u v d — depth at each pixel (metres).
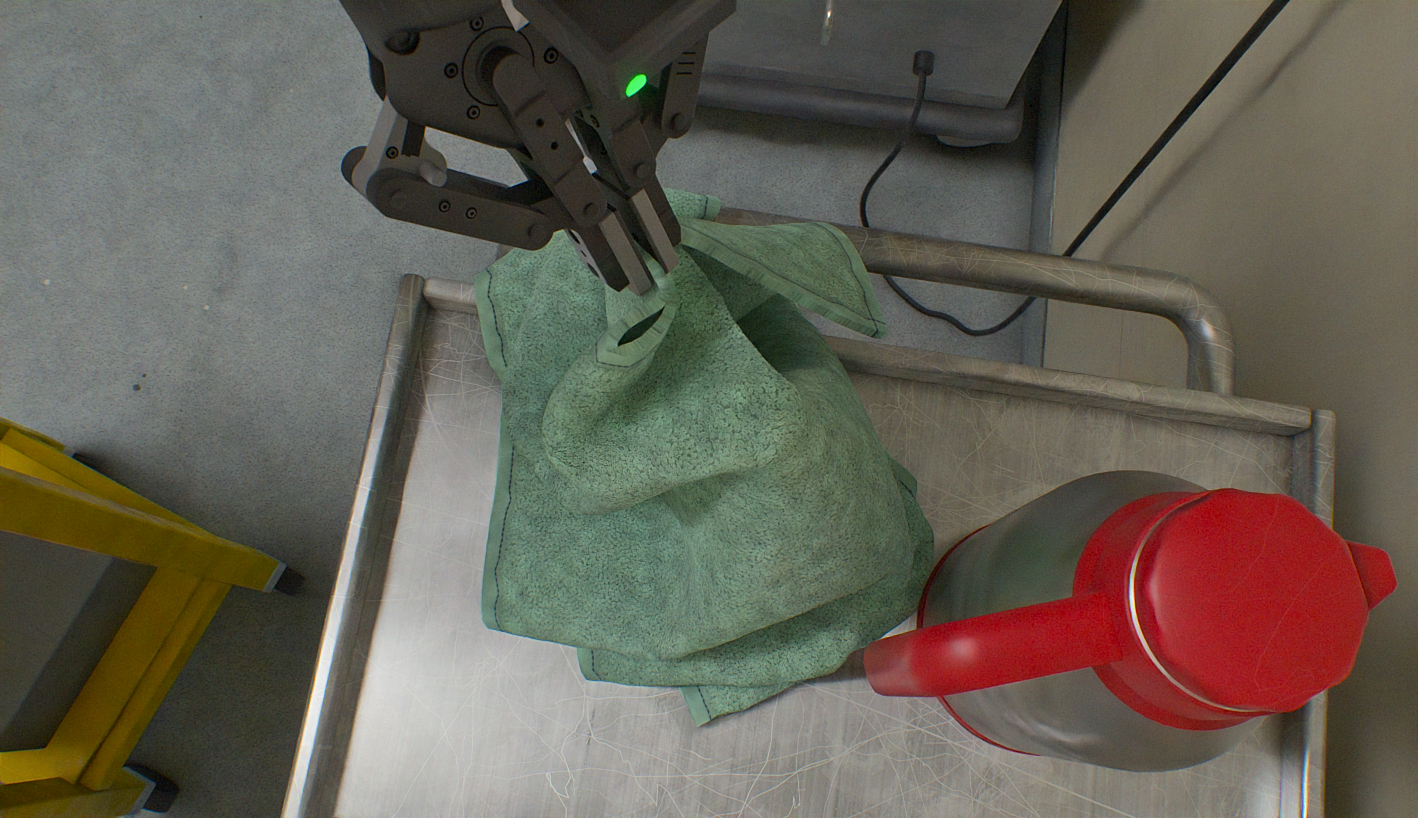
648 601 0.568
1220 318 0.641
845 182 1.601
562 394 0.403
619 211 0.401
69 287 1.562
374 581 0.605
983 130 1.411
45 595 1.152
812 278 0.493
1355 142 0.748
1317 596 0.354
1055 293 0.651
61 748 1.216
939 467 0.620
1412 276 0.663
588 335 0.572
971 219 1.589
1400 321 0.669
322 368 1.537
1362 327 0.709
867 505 0.471
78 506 0.940
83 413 1.522
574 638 0.573
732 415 0.406
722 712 0.578
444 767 0.584
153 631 1.243
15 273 1.566
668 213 0.402
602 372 0.388
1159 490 0.425
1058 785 0.583
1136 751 0.422
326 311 1.555
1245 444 0.623
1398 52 0.710
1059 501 0.449
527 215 0.362
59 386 1.530
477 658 0.596
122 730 1.232
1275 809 0.581
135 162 1.604
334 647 0.576
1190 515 0.363
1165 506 0.380
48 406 1.524
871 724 0.589
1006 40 1.264
